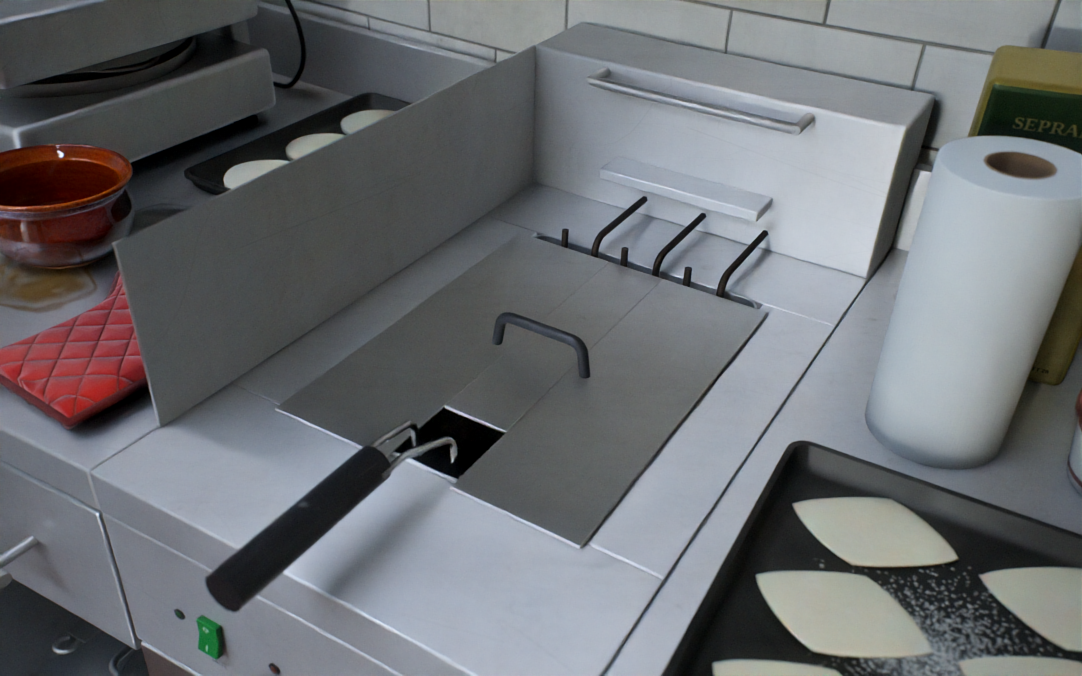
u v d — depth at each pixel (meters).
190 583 0.736
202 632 0.752
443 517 0.705
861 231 0.983
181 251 0.735
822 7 1.017
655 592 0.656
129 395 0.785
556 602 0.645
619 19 1.136
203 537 0.692
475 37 1.248
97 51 1.035
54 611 1.449
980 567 0.687
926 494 0.726
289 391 0.818
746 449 0.780
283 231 0.821
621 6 1.128
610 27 1.146
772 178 1.005
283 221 0.817
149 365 0.744
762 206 0.995
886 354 0.770
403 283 0.966
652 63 1.038
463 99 0.986
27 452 0.767
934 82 0.997
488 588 0.653
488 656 0.609
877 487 0.741
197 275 0.756
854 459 0.745
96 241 0.938
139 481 0.725
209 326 0.783
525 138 1.116
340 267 0.900
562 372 0.846
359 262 0.922
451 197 1.022
